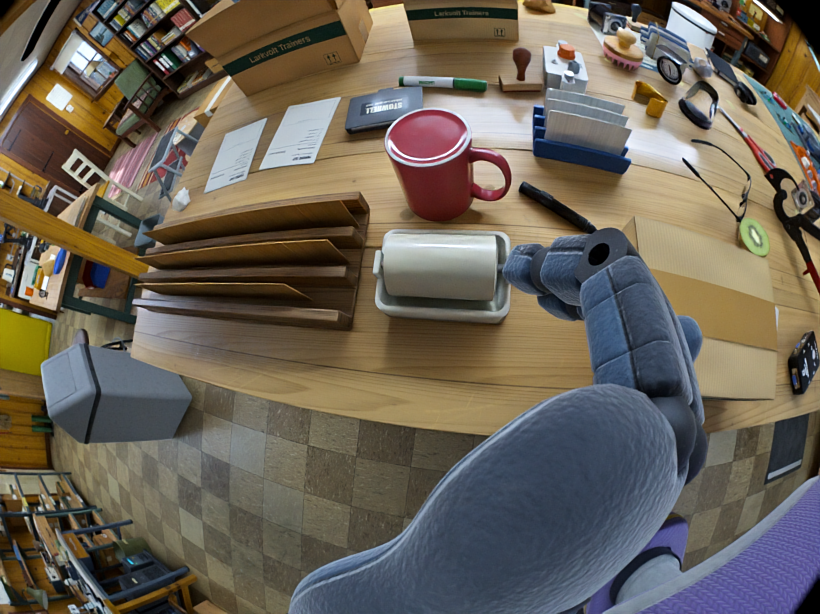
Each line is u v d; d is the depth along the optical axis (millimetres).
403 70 410
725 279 165
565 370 268
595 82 325
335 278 308
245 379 350
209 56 2184
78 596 539
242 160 445
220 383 359
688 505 756
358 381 316
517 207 314
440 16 363
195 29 290
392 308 286
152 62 1859
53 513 1052
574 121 256
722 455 751
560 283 74
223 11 271
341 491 1164
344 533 1117
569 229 295
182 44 1749
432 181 259
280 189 404
